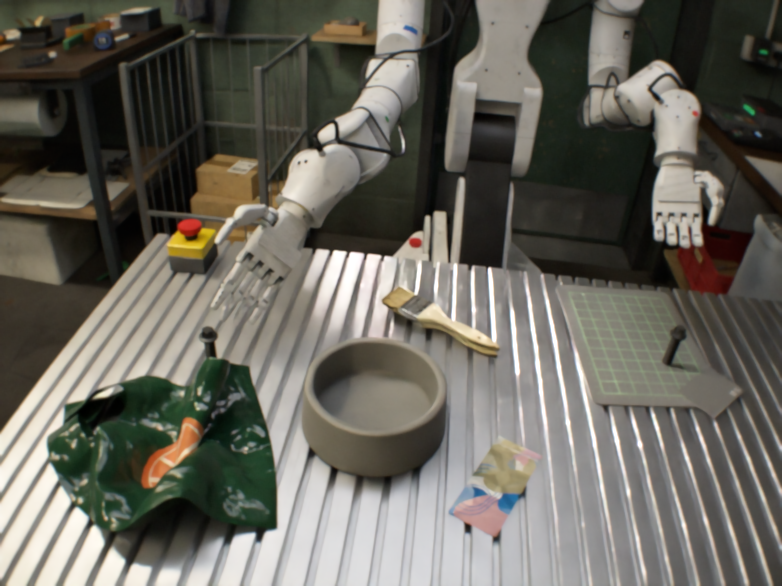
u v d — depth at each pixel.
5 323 1.959
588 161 2.436
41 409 0.739
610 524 0.645
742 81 1.963
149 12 1.988
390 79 1.066
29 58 1.634
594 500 0.674
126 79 1.701
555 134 2.394
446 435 0.770
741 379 0.861
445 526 0.641
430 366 0.761
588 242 2.652
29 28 1.794
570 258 2.524
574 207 2.562
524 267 1.727
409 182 2.408
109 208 1.870
